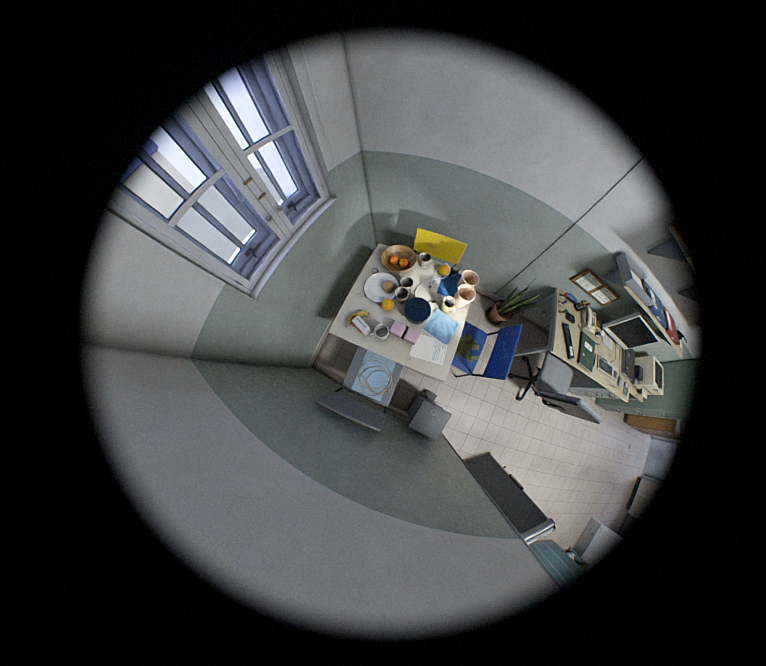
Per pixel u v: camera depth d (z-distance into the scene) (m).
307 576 0.096
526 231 0.827
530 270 1.094
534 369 1.536
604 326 0.785
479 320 1.709
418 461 0.708
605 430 1.187
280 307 0.931
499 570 0.141
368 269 1.068
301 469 0.356
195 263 0.386
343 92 0.355
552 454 1.247
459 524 0.315
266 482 0.249
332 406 0.802
